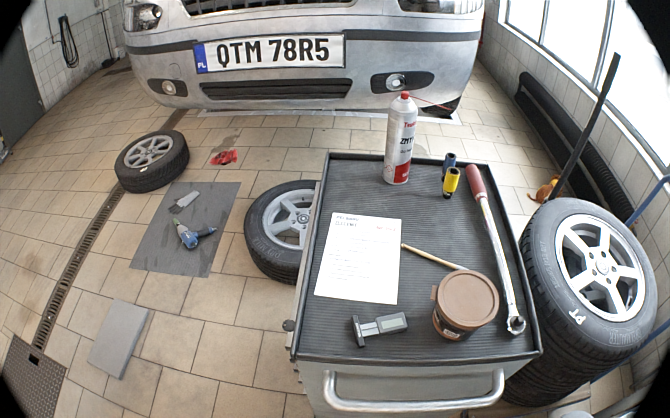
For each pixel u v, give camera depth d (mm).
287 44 978
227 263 1702
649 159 1147
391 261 646
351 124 2651
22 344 1189
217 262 1707
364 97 1156
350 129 2596
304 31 956
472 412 953
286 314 1494
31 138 3143
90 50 4495
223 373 1275
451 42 1018
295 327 533
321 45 973
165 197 2079
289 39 966
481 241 674
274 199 1772
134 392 1155
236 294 1569
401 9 962
